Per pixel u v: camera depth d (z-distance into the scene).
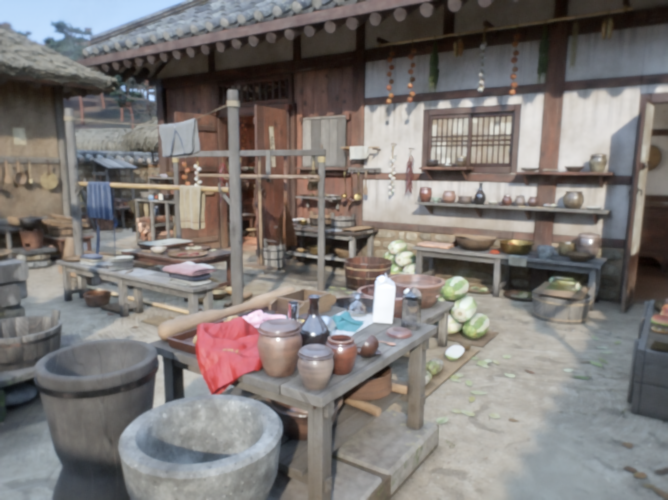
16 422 2.622
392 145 6.362
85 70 7.171
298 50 6.980
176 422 1.607
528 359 3.564
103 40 7.813
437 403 2.878
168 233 8.185
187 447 1.628
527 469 2.249
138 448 1.363
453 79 5.821
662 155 6.986
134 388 1.612
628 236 4.625
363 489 1.905
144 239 8.509
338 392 1.663
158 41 6.711
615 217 5.079
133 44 7.058
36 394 2.874
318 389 1.640
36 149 7.249
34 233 6.535
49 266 6.740
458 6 4.516
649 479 2.184
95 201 4.952
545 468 2.258
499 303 5.063
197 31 6.310
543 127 5.321
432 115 6.053
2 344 2.641
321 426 1.656
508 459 2.326
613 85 4.931
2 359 2.663
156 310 4.705
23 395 2.788
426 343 2.277
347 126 6.704
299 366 1.637
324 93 6.889
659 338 2.904
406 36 6.100
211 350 1.863
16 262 3.150
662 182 7.026
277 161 7.041
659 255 6.719
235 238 3.924
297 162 7.295
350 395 2.158
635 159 4.916
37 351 2.743
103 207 4.878
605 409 2.824
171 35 6.606
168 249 5.582
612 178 5.037
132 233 10.196
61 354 1.739
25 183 7.172
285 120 7.127
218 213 8.204
